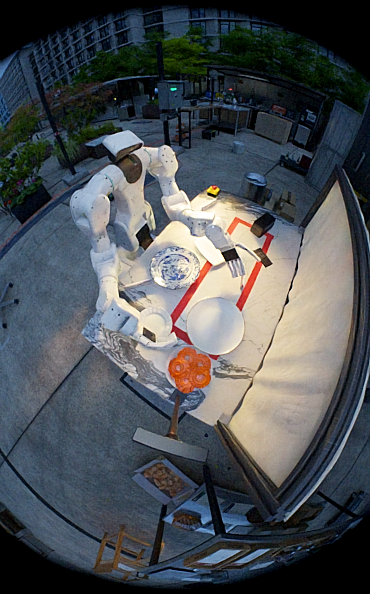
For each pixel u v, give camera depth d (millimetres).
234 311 778
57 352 1429
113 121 5242
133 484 924
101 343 762
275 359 587
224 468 972
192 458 192
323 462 113
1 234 2325
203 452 201
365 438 729
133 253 1466
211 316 782
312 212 819
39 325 1542
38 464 904
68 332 1505
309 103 2357
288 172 2547
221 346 722
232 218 1024
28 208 2216
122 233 878
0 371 1323
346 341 258
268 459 251
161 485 866
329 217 593
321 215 705
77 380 1327
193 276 849
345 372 184
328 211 624
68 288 1692
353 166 614
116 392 1289
